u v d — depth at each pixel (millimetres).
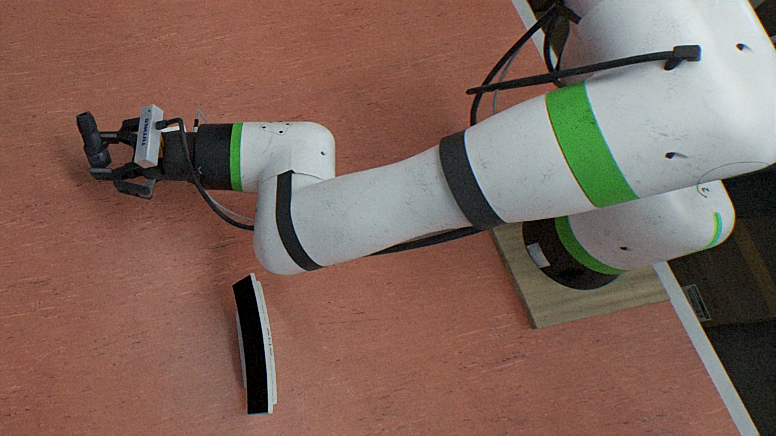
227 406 1008
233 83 1221
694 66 581
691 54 576
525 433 1005
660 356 1055
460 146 723
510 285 1092
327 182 848
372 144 1182
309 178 898
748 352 1953
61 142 1167
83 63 1229
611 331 1068
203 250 1100
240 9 1284
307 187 873
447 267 1100
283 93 1216
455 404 1019
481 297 1083
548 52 885
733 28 580
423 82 1233
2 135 1169
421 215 756
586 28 668
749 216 2116
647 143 600
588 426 1012
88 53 1237
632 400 1028
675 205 875
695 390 1036
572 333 1065
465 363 1042
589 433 1008
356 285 1084
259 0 1293
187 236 1108
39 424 991
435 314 1070
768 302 1834
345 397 1018
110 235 1105
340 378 1028
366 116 1203
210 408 1007
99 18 1267
